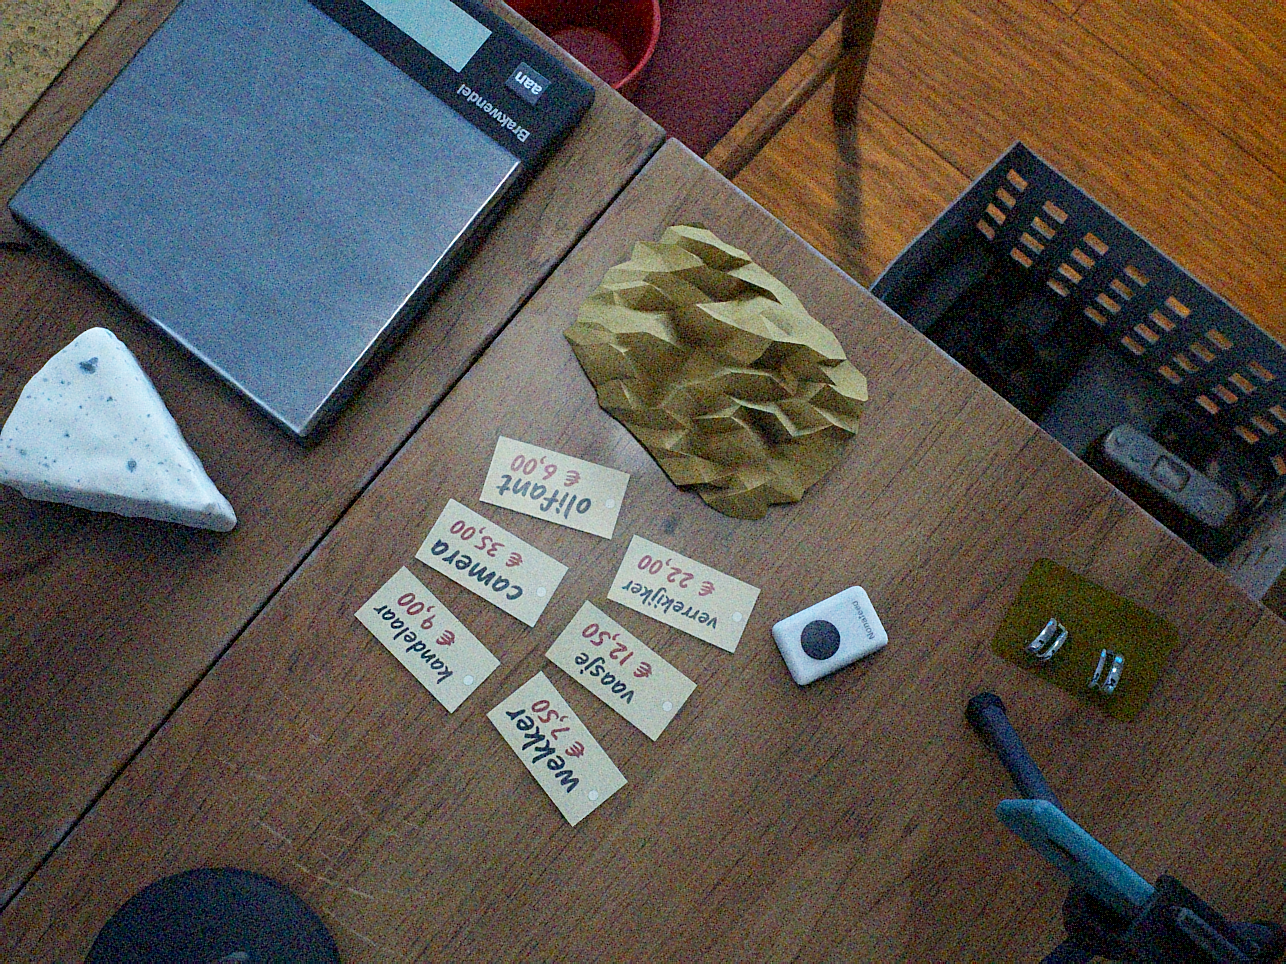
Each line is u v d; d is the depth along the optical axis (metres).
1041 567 0.919
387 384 0.944
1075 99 1.769
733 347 0.929
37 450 0.867
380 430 0.940
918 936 0.900
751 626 0.925
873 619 0.916
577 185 0.964
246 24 0.943
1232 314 1.514
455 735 0.914
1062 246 1.612
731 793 0.910
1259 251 1.744
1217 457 1.705
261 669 0.918
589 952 0.896
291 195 0.927
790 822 0.908
